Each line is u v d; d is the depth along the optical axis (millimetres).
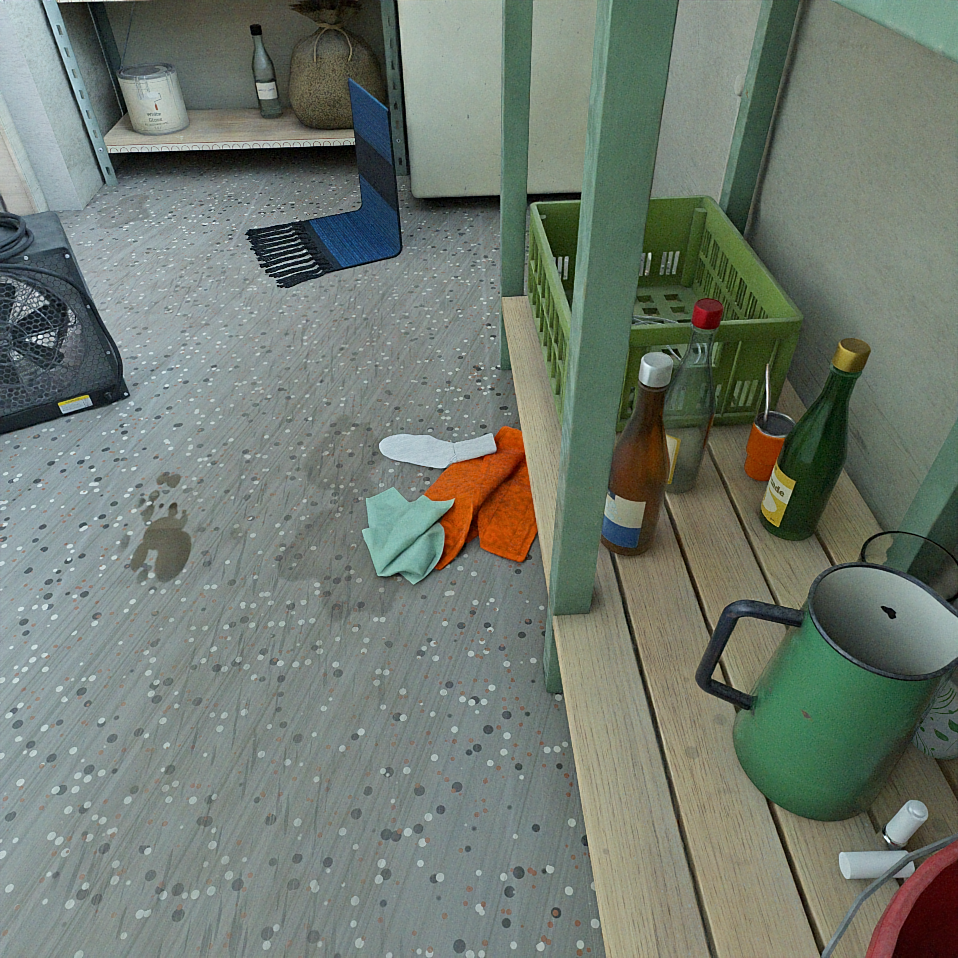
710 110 1440
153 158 2292
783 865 616
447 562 1066
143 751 864
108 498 1178
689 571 863
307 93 2045
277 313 1595
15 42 1740
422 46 1699
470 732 877
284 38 2184
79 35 2041
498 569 1061
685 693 735
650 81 449
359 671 940
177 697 916
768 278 1007
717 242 1176
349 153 2305
